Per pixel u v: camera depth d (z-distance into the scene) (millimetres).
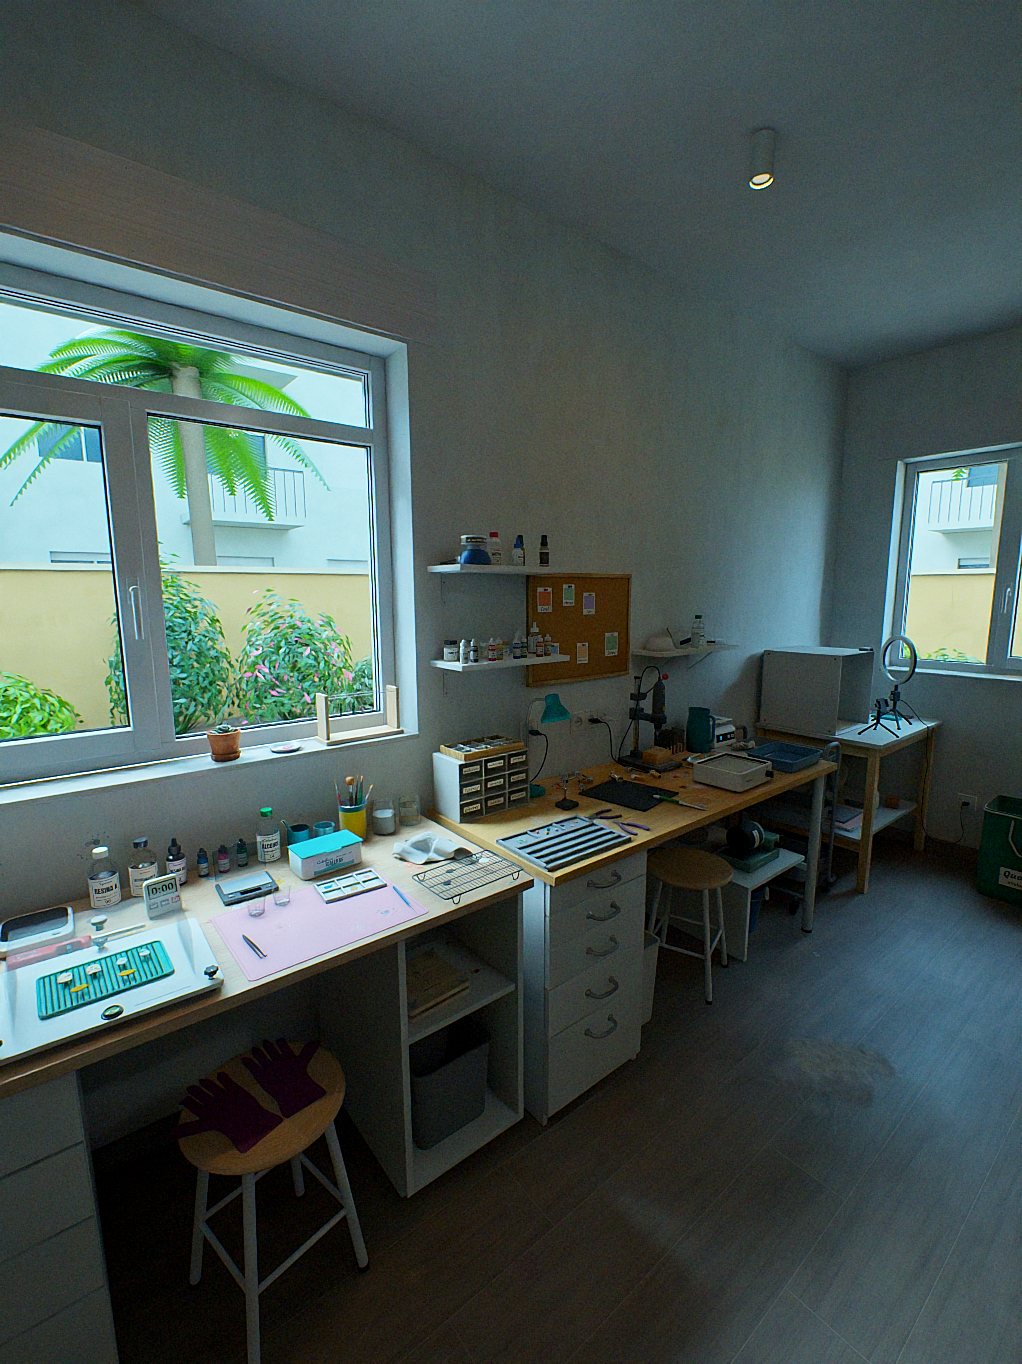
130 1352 1157
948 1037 1986
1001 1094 1755
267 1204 1450
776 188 1915
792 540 3337
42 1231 952
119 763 1570
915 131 1668
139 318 1490
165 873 1542
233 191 1457
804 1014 2104
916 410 3288
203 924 1299
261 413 1687
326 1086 1249
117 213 1312
